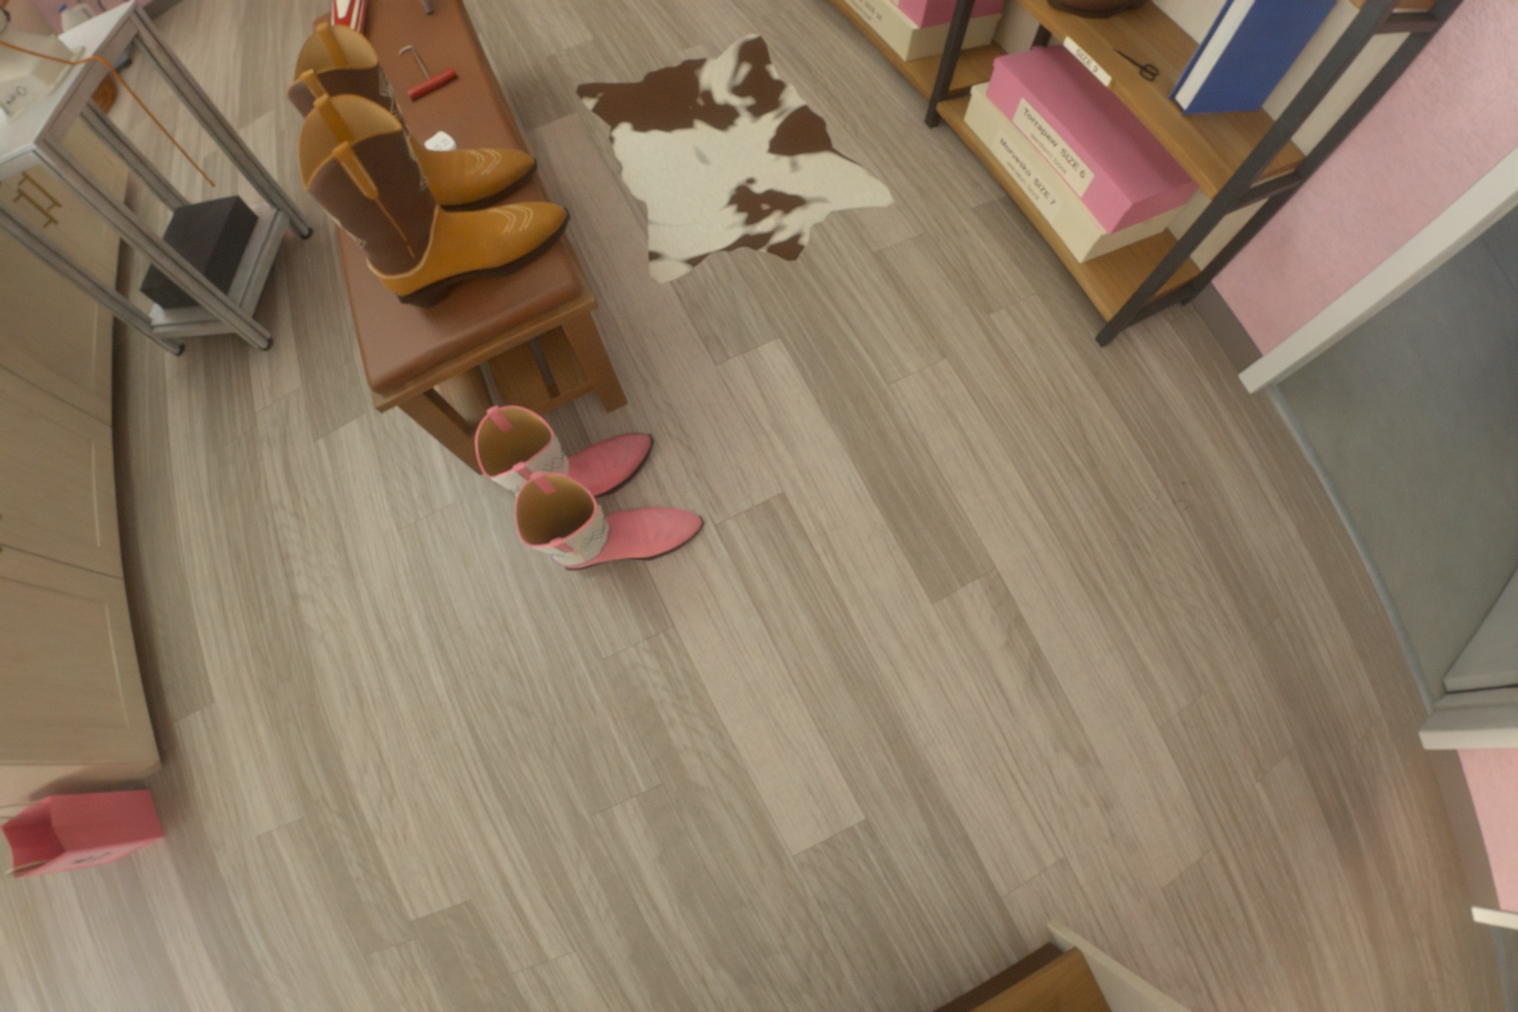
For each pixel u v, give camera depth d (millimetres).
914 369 1410
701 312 1446
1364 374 1445
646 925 1069
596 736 1177
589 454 1262
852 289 1469
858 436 1362
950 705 1201
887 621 1249
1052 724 1187
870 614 1253
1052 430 1372
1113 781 1150
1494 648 1082
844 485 1330
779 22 1774
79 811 862
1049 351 1431
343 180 619
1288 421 1391
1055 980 897
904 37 1531
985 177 1586
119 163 1523
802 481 1332
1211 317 1440
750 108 1642
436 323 912
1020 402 1391
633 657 1224
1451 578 1265
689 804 1143
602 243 1504
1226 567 1281
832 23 1777
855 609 1256
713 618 1248
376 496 1312
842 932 1069
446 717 1179
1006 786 1152
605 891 1088
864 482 1332
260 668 1190
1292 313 1202
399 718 1174
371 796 1123
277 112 1706
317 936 1020
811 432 1363
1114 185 1187
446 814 1120
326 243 1521
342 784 1126
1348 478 1349
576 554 1079
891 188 1564
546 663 1217
